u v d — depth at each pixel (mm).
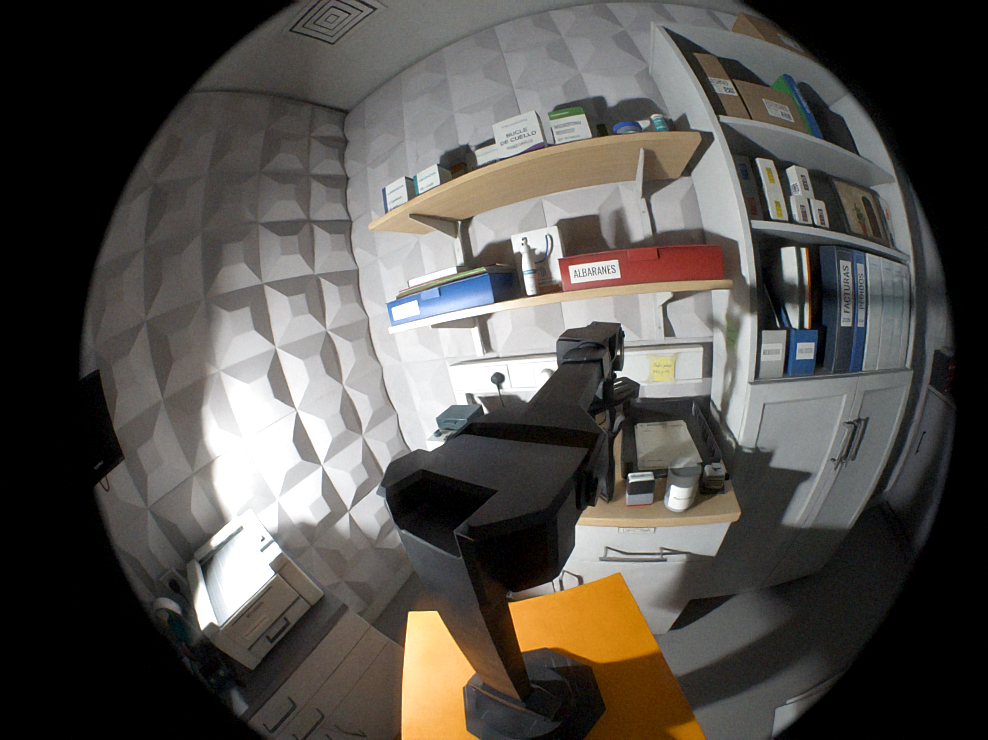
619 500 513
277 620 262
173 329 312
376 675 385
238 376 564
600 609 348
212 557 283
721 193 391
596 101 529
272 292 679
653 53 283
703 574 463
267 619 240
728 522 395
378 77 591
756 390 440
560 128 436
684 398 788
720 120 270
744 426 475
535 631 330
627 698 171
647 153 406
